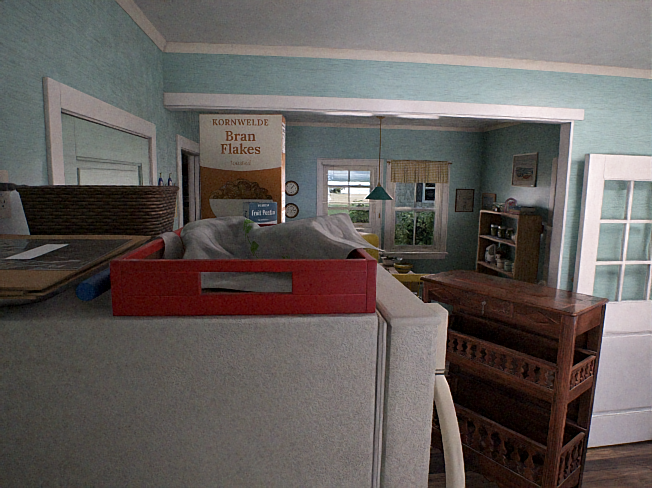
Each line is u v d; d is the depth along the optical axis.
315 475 0.501
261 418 0.483
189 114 3.093
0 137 0.976
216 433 0.480
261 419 0.483
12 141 1.023
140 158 2.013
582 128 2.686
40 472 0.465
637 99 2.698
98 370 0.456
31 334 0.443
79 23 1.362
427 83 2.542
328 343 0.479
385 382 0.503
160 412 0.470
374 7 1.842
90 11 1.440
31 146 1.106
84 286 0.476
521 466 2.407
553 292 2.283
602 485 2.530
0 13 0.960
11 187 0.966
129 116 1.806
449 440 0.558
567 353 1.966
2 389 0.448
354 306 0.482
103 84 1.567
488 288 2.356
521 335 2.537
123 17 1.753
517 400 2.548
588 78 2.643
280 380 0.479
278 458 0.493
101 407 0.462
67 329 0.446
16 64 1.031
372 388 0.493
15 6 1.017
